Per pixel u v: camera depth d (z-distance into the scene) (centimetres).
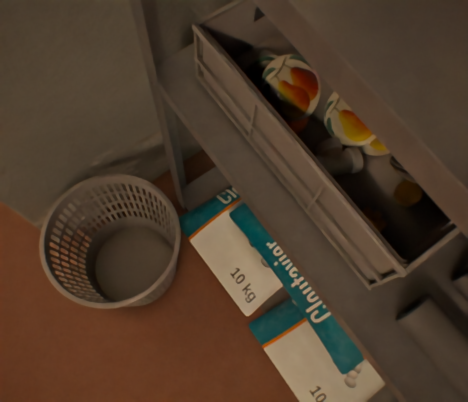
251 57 67.0
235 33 61.4
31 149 82.4
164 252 120.3
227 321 115.7
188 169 129.0
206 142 63.4
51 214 90.8
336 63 26.5
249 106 56.6
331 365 97.2
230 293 107.2
